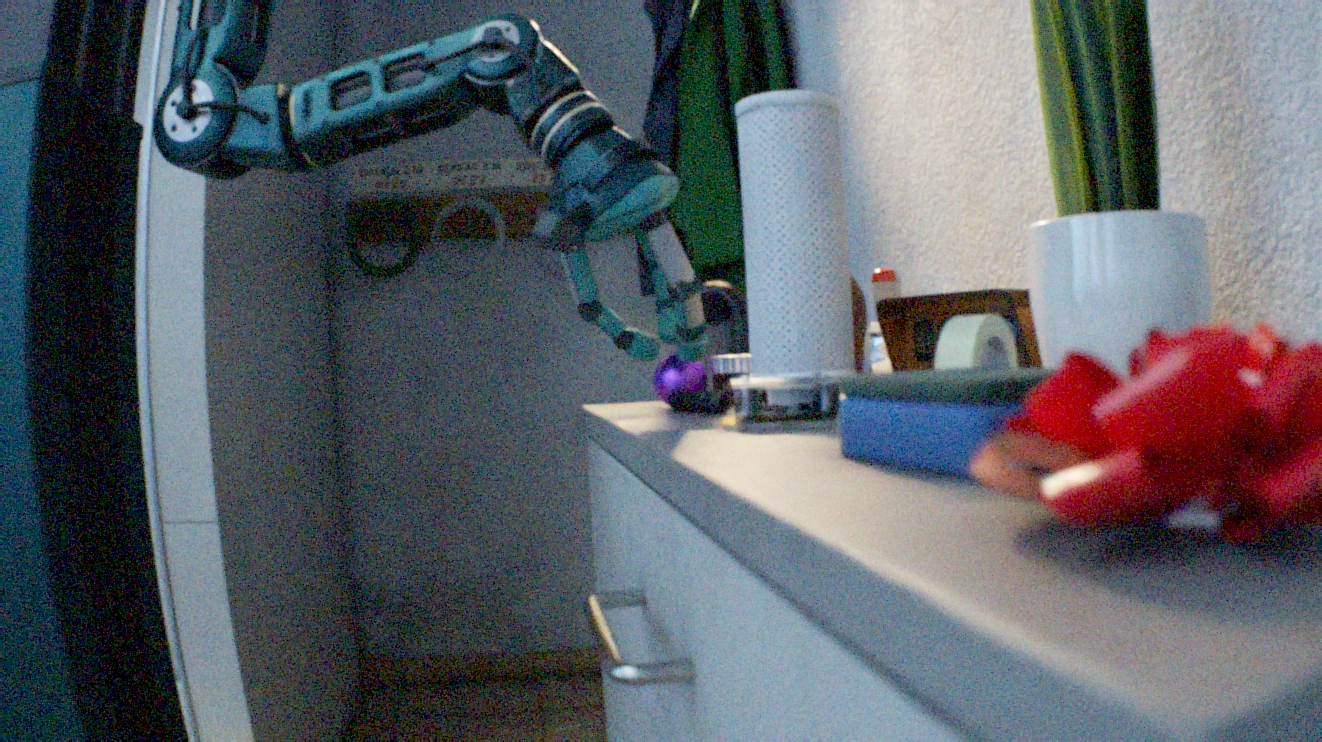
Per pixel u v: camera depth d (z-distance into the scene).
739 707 0.299
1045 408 0.194
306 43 1.719
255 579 1.248
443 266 2.118
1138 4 0.473
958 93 0.886
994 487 0.203
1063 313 0.463
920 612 0.154
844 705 0.200
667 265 0.627
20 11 0.528
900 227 1.056
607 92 2.193
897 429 0.312
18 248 0.523
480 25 0.634
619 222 0.616
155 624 0.726
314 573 1.680
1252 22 0.462
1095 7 0.455
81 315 0.622
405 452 2.100
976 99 0.850
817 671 0.219
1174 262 0.426
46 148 0.544
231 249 1.229
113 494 0.668
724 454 0.384
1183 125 0.553
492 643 2.138
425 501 2.109
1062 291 0.461
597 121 0.618
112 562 0.648
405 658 2.090
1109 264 0.437
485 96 0.651
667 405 0.746
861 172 1.160
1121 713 0.095
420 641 2.103
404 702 1.956
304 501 1.658
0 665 0.515
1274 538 0.152
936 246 0.968
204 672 1.086
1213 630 0.110
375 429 2.085
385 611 2.087
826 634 0.214
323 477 1.871
